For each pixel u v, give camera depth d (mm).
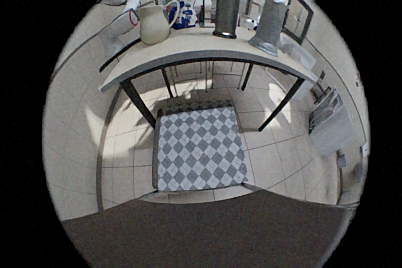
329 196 505
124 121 991
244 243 54
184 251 51
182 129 426
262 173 797
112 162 787
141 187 728
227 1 120
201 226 95
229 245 56
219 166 371
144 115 448
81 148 427
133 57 222
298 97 1152
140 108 397
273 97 1178
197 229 89
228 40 248
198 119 446
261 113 1048
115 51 249
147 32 187
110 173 736
